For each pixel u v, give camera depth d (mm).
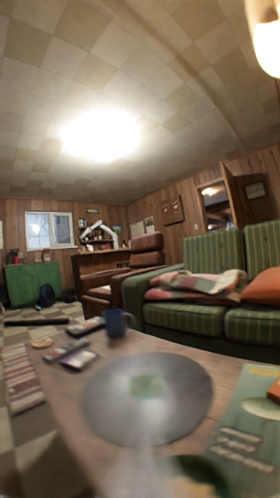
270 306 577
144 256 1938
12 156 1915
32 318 2181
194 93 1357
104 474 126
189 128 1968
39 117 1413
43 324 1871
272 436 129
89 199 4320
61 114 1460
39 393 710
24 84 969
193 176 3512
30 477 263
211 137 2170
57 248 3785
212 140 2247
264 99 1305
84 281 1724
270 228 872
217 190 4722
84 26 626
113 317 589
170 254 4215
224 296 711
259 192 2533
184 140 2251
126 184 3733
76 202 4262
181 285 903
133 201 5032
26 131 1555
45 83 1031
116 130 1909
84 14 544
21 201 3323
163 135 2110
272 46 276
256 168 2505
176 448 159
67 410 252
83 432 200
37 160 2188
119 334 591
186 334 793
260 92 1217
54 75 977
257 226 939
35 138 1720
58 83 1070
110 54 887
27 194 3232
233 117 1695
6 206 3093
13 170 2249
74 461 349
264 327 505
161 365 388
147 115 1692
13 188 2812
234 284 738
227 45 774
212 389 267
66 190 3498
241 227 2492
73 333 610
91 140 2030
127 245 5255
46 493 223
